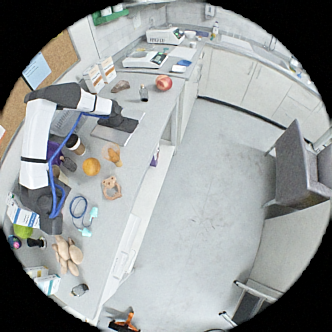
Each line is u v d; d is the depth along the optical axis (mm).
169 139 1485
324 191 662
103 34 655
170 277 1145
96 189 540
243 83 1410
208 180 1501
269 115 1631
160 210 1403
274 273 752
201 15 1115
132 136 625
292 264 612
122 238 523
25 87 375
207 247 1246
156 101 705
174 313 970
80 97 304
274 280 701
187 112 1375
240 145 1651
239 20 984
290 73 959
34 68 368
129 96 732
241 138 1690
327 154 869
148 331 861
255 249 1189
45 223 270
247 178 1490
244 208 1368
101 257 440
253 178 1487
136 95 732
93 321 789
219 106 1904
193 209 1395
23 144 207
